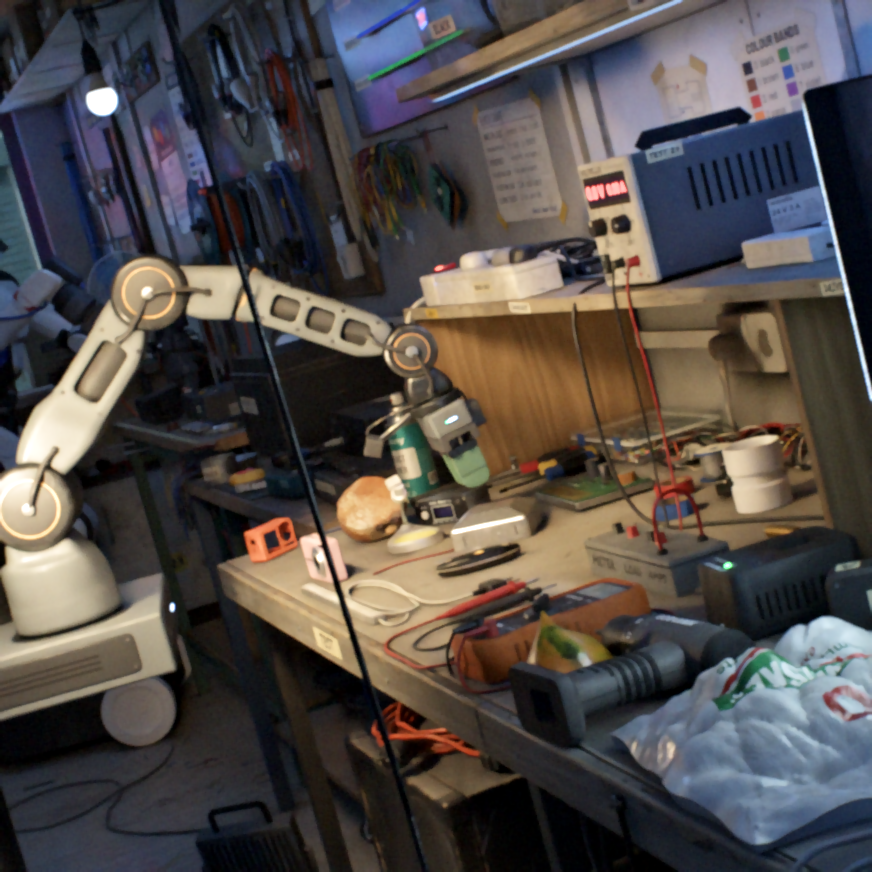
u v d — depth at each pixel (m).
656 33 2.565
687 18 2.470
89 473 6.319
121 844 4.102
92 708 4.932
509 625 1.725
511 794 2.235
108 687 2.252
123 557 6.069
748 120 2.091
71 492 2.272
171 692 4.899
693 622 1.518
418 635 1.952
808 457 2.372
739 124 2.088
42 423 2.263
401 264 3.986
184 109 5.161
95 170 7.219
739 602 1.600
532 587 2.038
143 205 6.604
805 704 1.255
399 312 4.103
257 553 2.637
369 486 2.587
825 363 1.747
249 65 4.605
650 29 2.570
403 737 2.426
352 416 3.476
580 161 2.909
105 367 2.278
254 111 4.447
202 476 3.844
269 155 4.683
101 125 6.798
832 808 1.153
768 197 2.036
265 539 3.237
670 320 2.814
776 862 1.127
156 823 4.191
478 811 2.220
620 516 2.305
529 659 1.594
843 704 1.243
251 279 2.280
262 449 3.894
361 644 1.986
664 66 2.571
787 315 1.731
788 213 2.045
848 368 1.756
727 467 2.139
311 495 1.294
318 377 3.702
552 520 2.393
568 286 2.354
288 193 4.406
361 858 3.618
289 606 2.294
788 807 1.161
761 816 1.162
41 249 7.775
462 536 2.335
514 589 2.009
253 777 4.355
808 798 1.163
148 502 5.230
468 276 2.501
